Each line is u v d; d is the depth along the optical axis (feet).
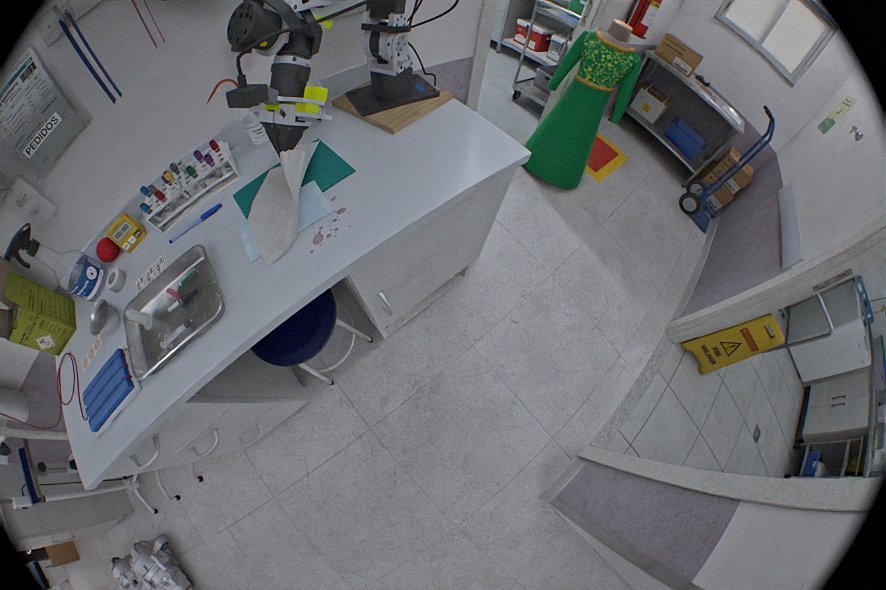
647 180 5.843
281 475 3.208
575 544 2.994
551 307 4.365
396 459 3.444
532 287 4.471
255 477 3.144
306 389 3.675
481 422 3.687
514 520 3.170
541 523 3.148
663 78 5.320
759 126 3.627
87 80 0.507
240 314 1.249
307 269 1.358
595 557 2.880
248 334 1.217
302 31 0.764
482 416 3.718
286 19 0.688
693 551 0.985
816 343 3.261
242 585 2.378
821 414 2.679
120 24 0.443
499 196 2.247
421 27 1.835
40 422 1.084
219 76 1.198
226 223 1.439
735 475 1.168
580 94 3.560
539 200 5.166
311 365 3.824
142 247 1.351
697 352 3.963
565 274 4.603
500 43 7.405
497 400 3.808
